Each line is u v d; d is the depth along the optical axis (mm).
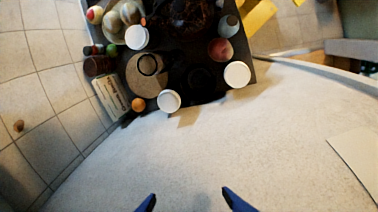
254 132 232
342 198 73
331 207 73
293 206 97
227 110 351
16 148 161
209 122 325
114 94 477
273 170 148
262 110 288
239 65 333
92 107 440
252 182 146
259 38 1129
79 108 382
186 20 306
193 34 334
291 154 156
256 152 188
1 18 108
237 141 228
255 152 189
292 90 318
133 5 366
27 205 139
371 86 150
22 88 197
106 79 452
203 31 340
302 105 242
